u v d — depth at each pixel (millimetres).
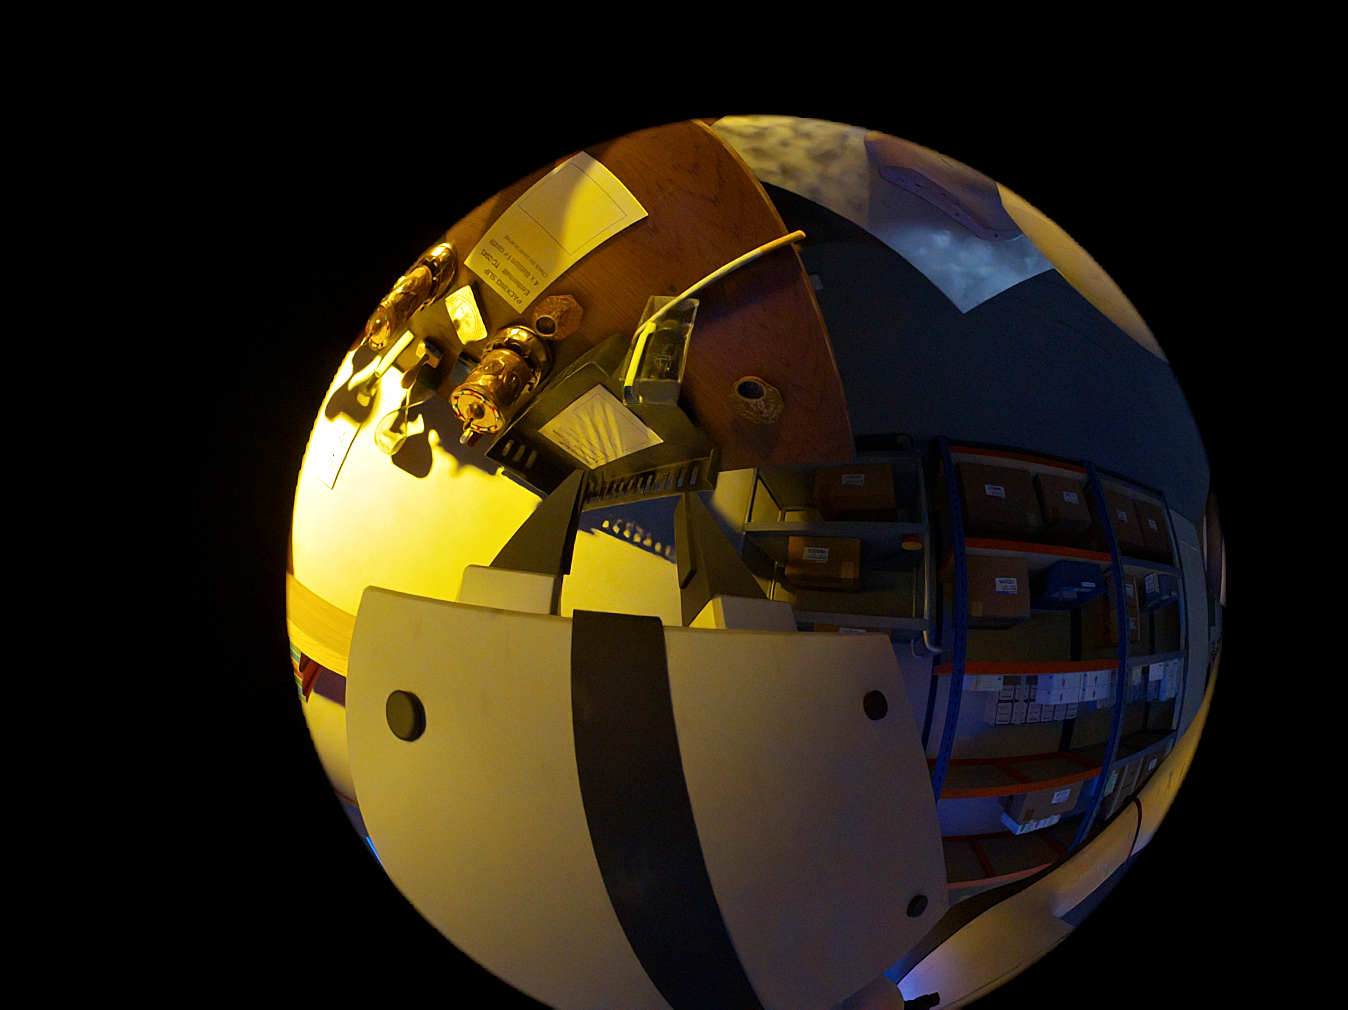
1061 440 732
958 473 1107
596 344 228
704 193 66
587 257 112
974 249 103
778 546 1435
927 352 707
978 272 138
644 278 153
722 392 309
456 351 156
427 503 268
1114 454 541
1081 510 759
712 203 78
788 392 296
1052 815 494
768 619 75
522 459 407
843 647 59
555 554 58
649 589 855
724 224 101
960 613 885
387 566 199
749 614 73
